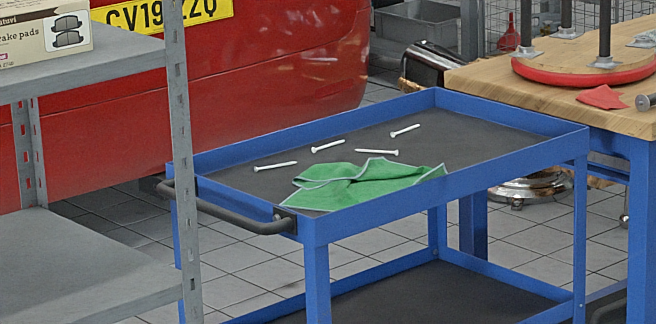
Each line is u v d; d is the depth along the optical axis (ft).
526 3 11.607
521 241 16.756
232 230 17.385
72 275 8.455
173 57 7.934
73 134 15.370
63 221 9.244
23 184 9.442
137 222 17.738
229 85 16.468
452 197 9.857
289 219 9.251
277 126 17.178
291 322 11.001
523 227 17.140
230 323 10.812
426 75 18.998
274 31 16.723
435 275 11.699
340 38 17.463
